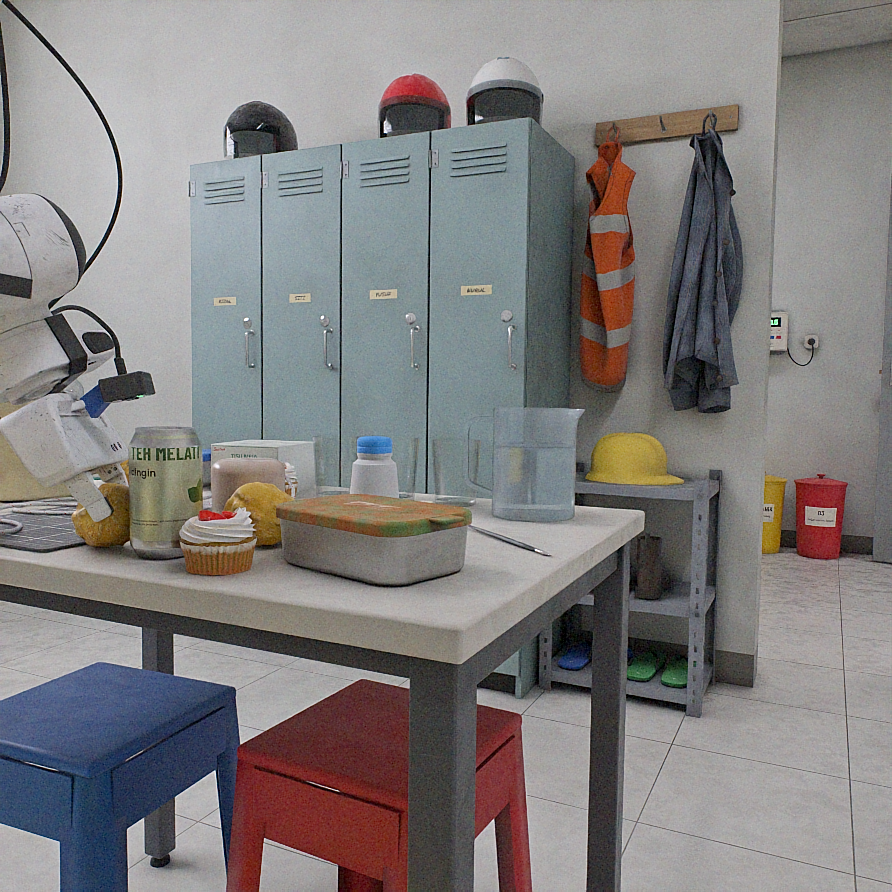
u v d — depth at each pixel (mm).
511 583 666
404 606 592
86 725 981
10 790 930
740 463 2355
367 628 576
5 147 706
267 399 2561
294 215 2478
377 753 917
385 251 2346
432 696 584
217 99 3113
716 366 2258
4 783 933
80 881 890
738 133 2308
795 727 2097
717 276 2184
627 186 2340
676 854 1514
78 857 891
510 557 769
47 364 744
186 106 3181
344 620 584
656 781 1796
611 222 2328
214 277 2627
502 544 833
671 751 1947
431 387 2306
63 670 2440
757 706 2233
